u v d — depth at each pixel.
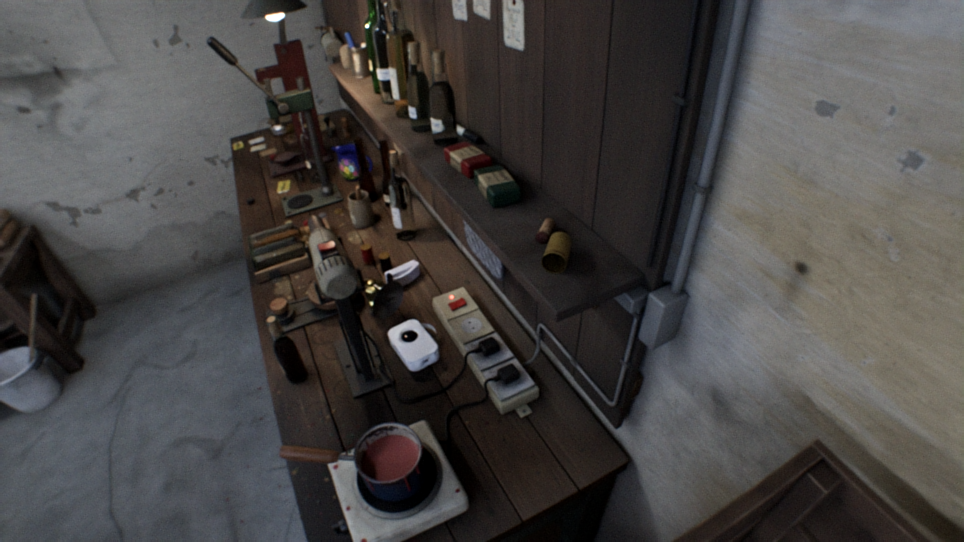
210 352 2.261
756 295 0.529
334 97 2.610
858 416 0.442
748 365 0.572
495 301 1.273
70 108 1.988
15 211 2.093
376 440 0.819
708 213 0.559
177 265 2.671
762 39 0.415
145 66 2.051
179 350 2.270
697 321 0.639
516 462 0.912
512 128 0.856
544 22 0.660
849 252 0.406
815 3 0.359
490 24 0.796
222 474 1.747
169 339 2.331
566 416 0.991
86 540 1.529
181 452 1.817
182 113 2.250
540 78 0.720
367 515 0.766
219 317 2.459
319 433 0.967
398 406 1.022
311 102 1.492
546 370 1.089
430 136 1.023
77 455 1.793
